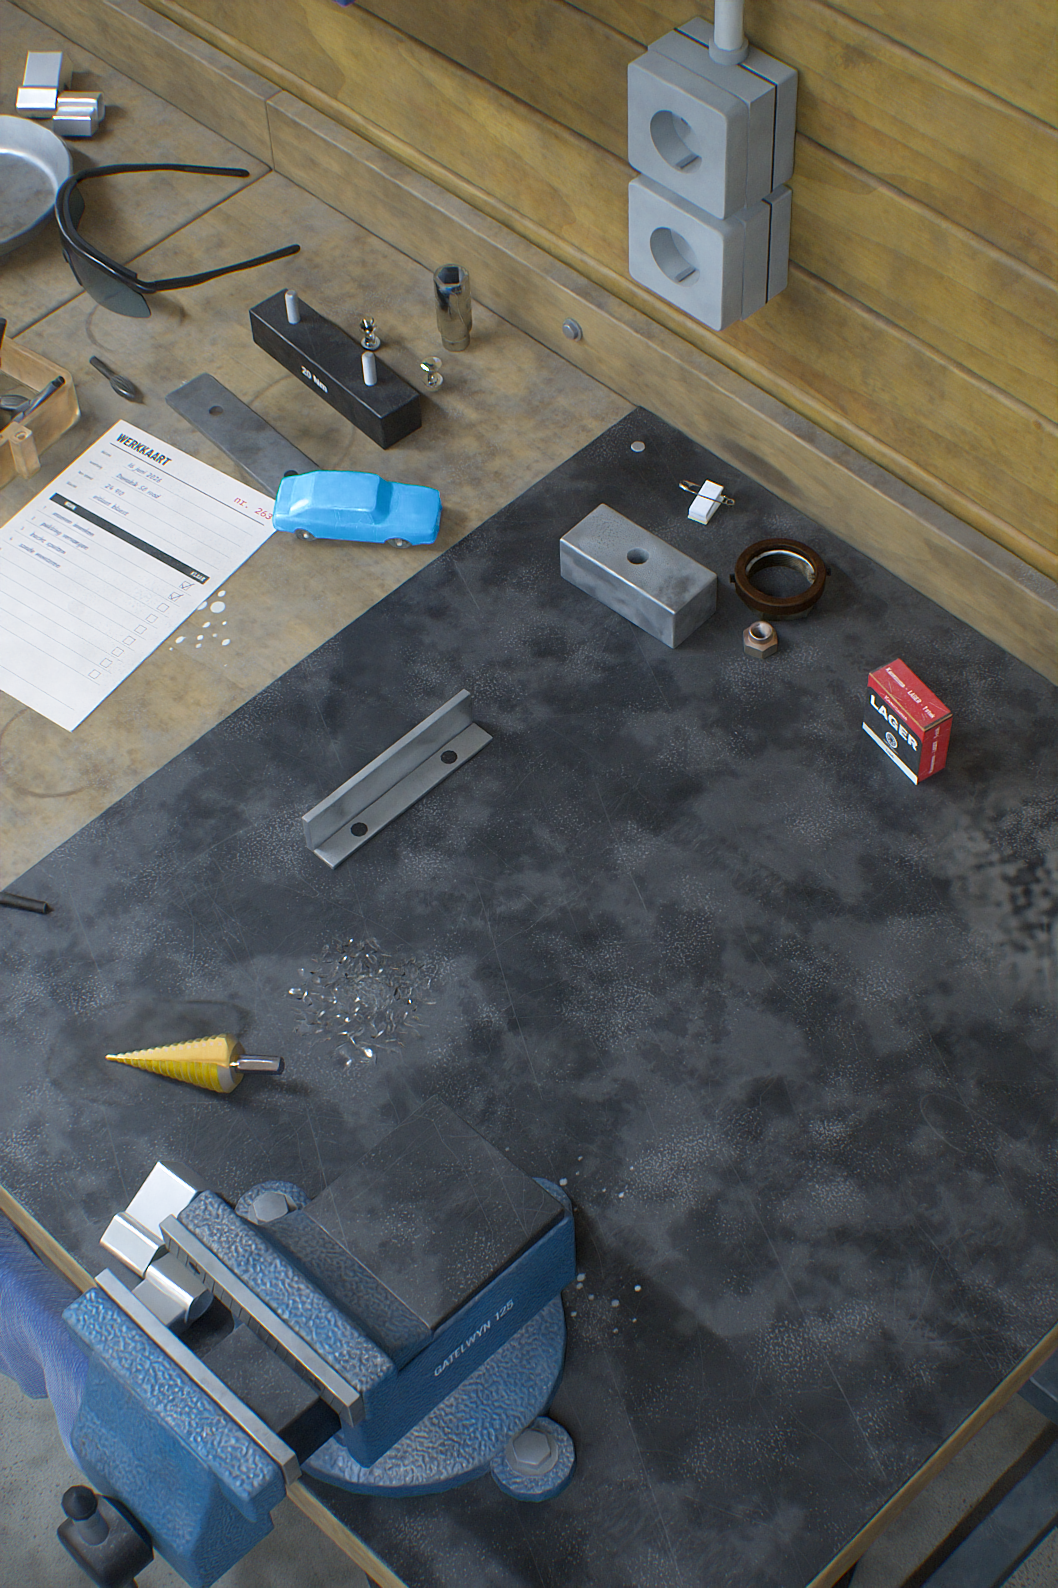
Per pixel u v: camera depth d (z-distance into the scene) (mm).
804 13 1316
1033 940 1372
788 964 1368
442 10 1555
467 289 1621
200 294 1703
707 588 1488
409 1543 1180
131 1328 1092
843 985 1359
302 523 1541
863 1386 1221
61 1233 1283
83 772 1463
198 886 1409
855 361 1470
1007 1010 1346
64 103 1803
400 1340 1122
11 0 1919
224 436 1613
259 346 1668
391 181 1679
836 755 1450
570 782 1444
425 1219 1169
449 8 1548
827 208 1404
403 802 1436
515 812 1433
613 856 1413
